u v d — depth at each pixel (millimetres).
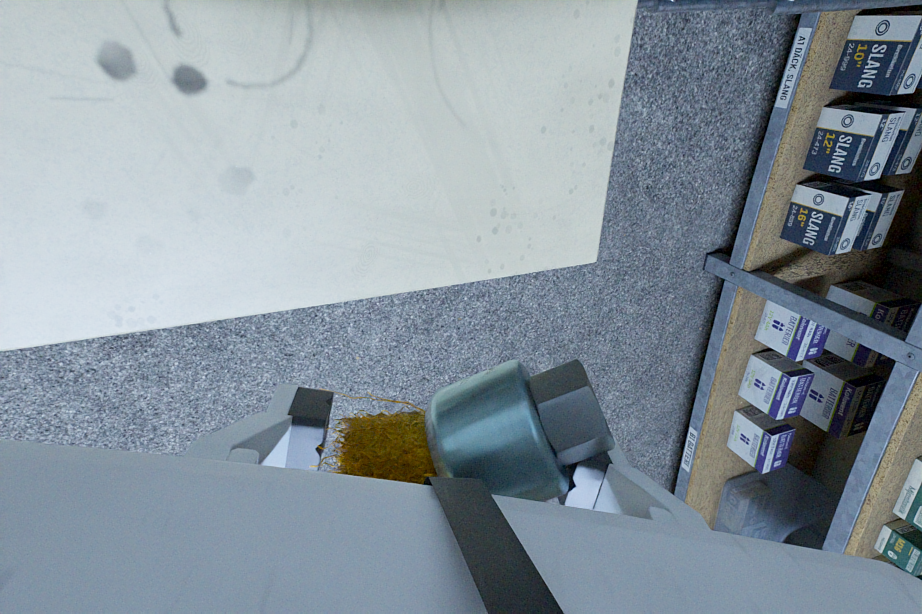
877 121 1175
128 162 258
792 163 1295
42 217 256
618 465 165
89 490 106
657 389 1637
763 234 1356
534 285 1320
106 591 91
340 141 287
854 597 126
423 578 103
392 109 290
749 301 1437
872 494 1235
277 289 305
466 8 285
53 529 98
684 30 1198
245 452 134
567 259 371
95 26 237
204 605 91
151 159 261
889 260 1546
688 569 121
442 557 108
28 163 247
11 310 266
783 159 1280
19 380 999
